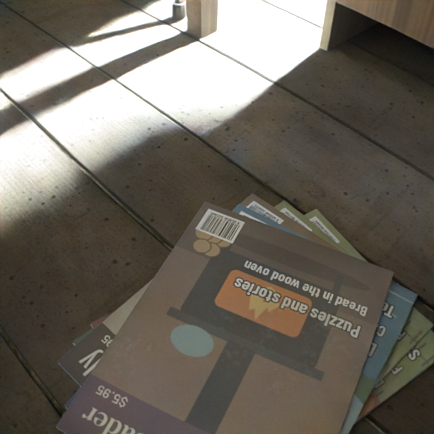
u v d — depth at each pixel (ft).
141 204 1.873
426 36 2.088
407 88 2.390
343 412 1.299
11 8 2.930
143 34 2.669
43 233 1.783
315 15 2.838
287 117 2.216
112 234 1.785
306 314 1.495
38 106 2.254
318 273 1.589
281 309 1.505
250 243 1.662
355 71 2.468
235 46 2.591
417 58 2.575
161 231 1.794
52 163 2.014
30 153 2.052
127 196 1.898
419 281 1.672
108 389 1.335
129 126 2.159
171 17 2.794
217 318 1.484
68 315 1.573
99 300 1.611
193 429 1.269
